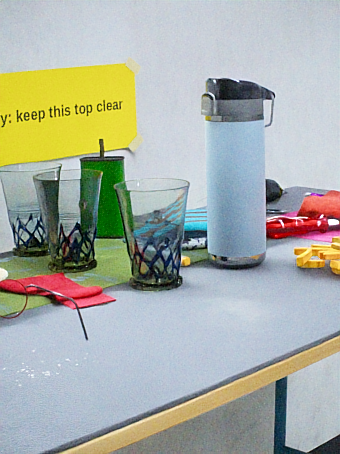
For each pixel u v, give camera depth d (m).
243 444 2.008
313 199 1.505
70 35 1.541
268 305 1.117
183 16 1.720
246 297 1.153
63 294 1.151
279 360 0.943
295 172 2.014
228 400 0.890
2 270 1.299
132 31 1.637
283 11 1.923
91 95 1.585
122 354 0.965
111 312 1.112
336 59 2.074
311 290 1.172
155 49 1.681
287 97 1.965
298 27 1.965
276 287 1.192
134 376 0.902
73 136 1.569
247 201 1.259
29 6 1.473
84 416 0.809
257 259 1.283
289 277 1.236
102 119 1.610
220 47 1.801
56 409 0.825
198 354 0.958
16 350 0.985
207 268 1.298
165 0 1.683
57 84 1.531
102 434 0.781
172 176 1.752
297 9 1.956
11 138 1.480
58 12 1.516
